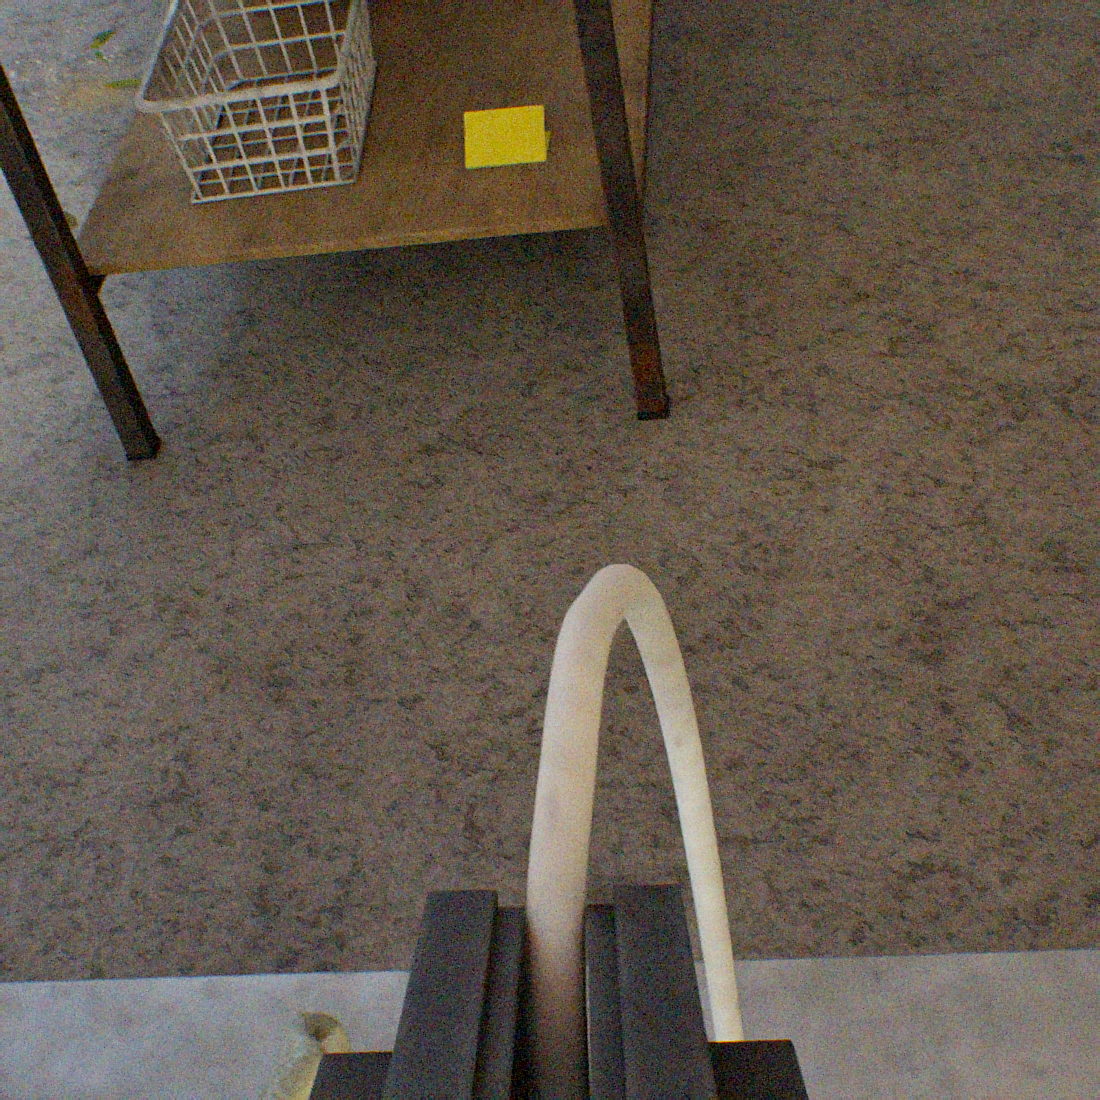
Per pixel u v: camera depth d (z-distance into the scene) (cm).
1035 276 190.1
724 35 240.6
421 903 142.2
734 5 246.6
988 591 157.4
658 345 177.9
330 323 204.8
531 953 12.4
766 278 197.7
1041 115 213.3
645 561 167.2
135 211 183.3
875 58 229.6
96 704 164.8
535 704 156.1
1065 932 131.0
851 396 180.2
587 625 14.0
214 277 216.1
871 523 166.1
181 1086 69.1
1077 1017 65.2
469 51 197.7
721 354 188.8
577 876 12.5
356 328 203.2
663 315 195.6
